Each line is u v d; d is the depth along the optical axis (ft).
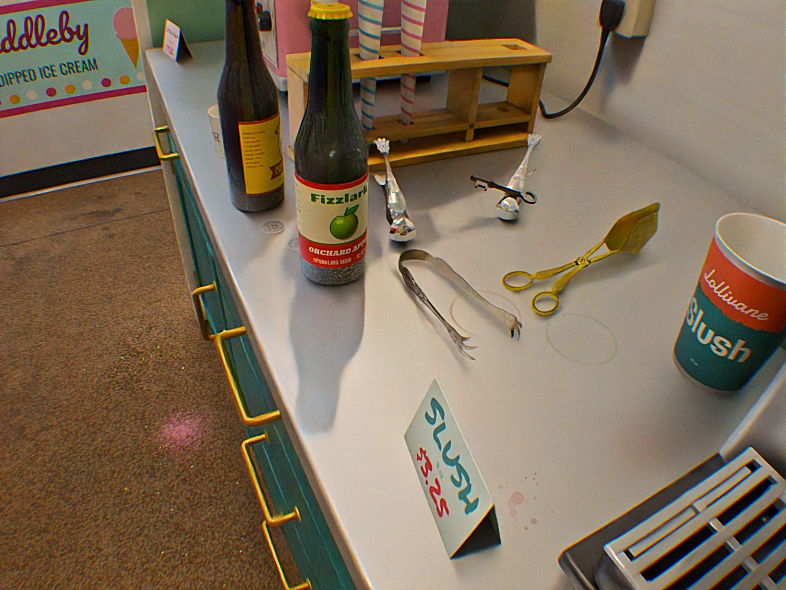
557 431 1.221
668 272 1.742
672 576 0.742
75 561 3.270
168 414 4.291
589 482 1.117
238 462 3.997
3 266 5.645
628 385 1.341
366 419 1.222
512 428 1.223
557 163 2.337
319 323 1.460
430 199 2.015
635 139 2.641
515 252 1.776
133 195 6.955
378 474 1.113
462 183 2.130
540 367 1.377
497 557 0.982
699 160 2.466
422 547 0.993
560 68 3.142
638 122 2.738
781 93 2.003
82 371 4.567
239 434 4.195
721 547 0.877
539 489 1.101
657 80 2.555
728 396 1.322
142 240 6.164
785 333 1.153
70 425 4.116
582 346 1.445
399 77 2.926
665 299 1.627
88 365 4.627
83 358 4.687
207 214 1.861
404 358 1.377
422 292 1.515
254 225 1.815
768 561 0.755
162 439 4.099
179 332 5.032
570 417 1.254
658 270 1.747
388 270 1.660
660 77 2.533
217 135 2.116
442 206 1.980
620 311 1.569
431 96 2.906
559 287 1.595
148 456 3.968
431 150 2.262
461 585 0.937
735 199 2.211
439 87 3.036
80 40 6.113
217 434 4.179
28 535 3.362
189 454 4.016
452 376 1.338
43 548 3.306
